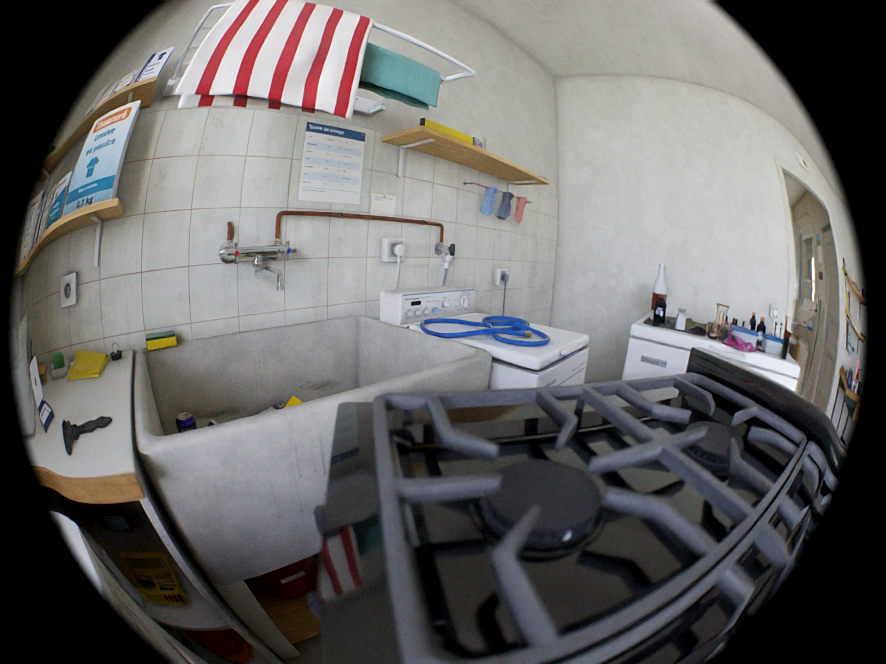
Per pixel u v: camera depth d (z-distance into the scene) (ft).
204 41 0.830
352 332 3.781
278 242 3.022
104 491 0.621
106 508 1.359
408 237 4.270
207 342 2.592
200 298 2.570
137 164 1.719
